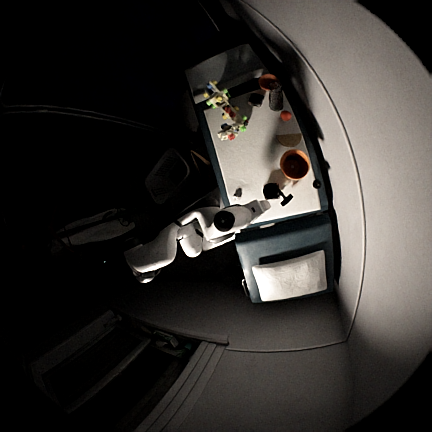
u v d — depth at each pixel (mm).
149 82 773
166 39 557
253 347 743
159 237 555
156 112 1051
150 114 1014
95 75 437
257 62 639
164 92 945
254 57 632
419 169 105
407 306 122
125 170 1353
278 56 557
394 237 225
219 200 1143
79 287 2113
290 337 720
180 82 984
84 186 1046
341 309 684
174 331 1004
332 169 632
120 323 1381
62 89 328
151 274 615
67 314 1264
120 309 1461
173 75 873
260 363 599
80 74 355
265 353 664
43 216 792
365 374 157
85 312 1382
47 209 796
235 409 314
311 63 322
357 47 91
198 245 875
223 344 814
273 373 499
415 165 114
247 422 217
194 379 544
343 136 401
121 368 702
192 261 1968
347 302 591
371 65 97
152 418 217
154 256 526
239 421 231
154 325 1103
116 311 1374
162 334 1010
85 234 977
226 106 731
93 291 2109
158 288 1945
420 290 92
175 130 1679
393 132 149
